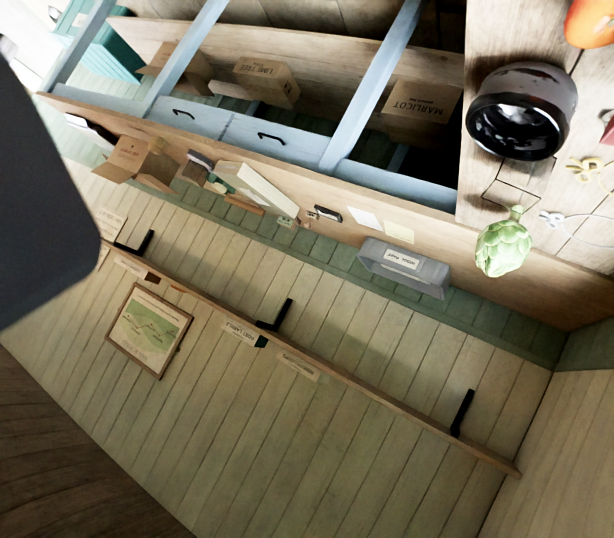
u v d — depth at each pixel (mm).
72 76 3175
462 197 836
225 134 1429
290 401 1749
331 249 1880
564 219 701
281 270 1946
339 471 1595
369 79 1251
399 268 1419
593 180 560
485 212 850
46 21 3172
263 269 1985
